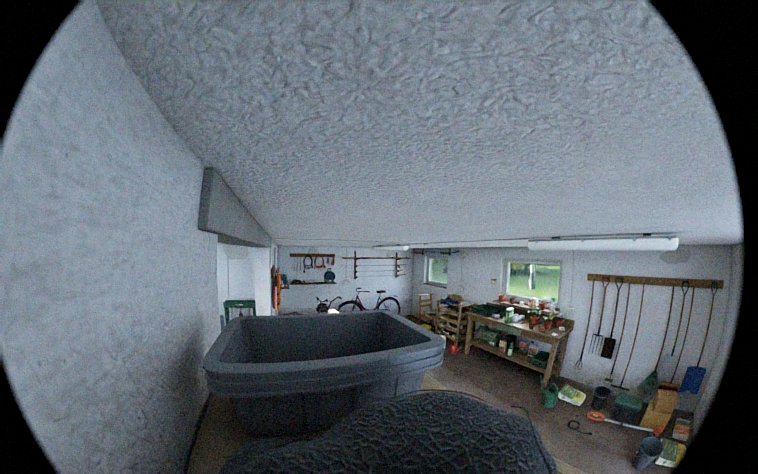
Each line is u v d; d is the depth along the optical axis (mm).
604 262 1964
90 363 56
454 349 3865
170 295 199
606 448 706
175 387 169
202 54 89
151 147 136
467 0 61
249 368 185
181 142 197
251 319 344
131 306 121
